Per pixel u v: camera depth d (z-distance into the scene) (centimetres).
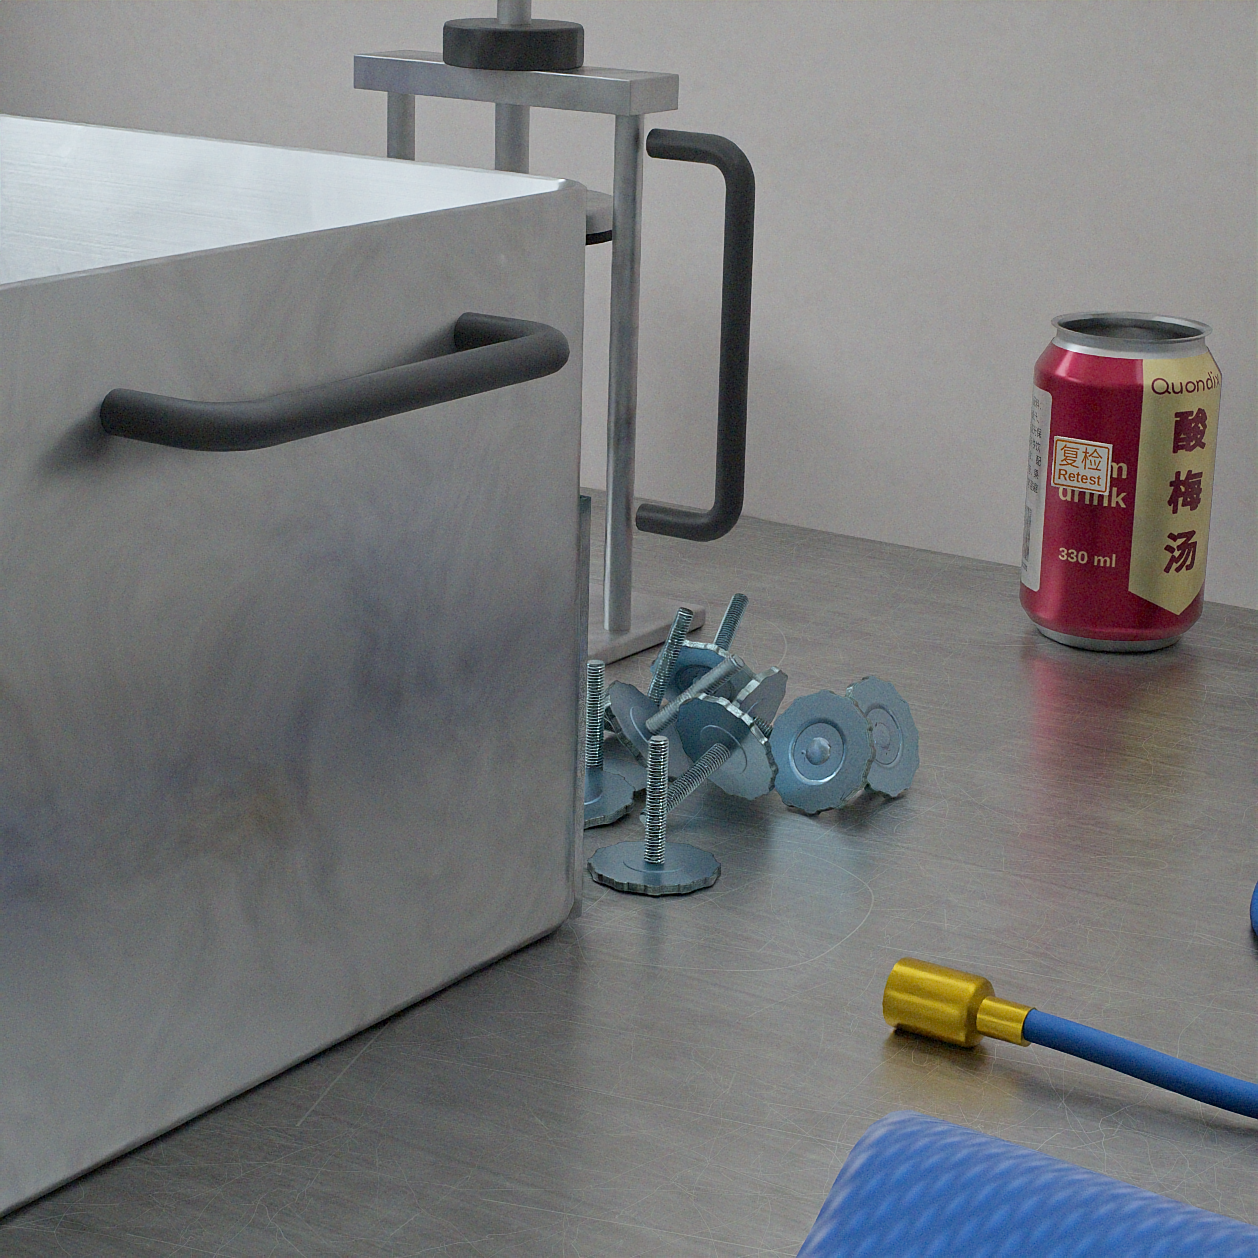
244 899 67.3
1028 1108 69.5
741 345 99.1
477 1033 72.8
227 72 138.1
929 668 103.8
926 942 79.2
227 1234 62.5
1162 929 80.6
